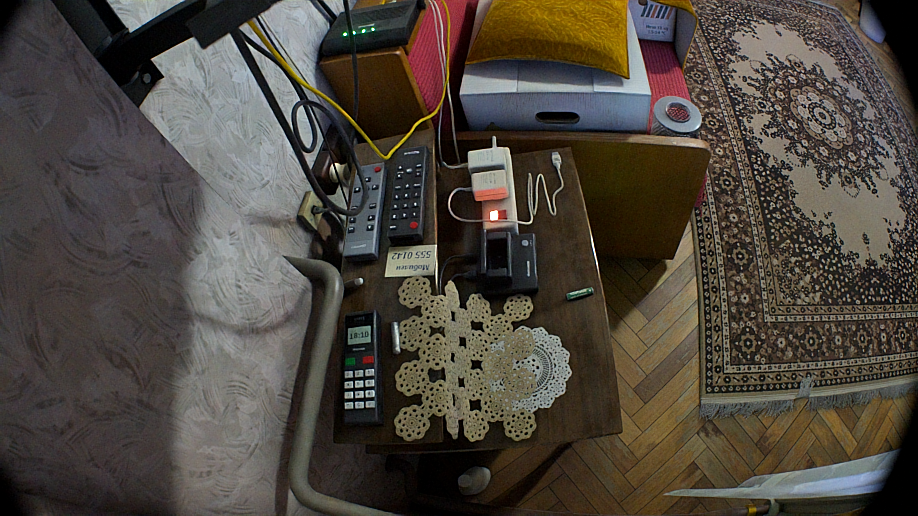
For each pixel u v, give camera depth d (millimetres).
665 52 1150
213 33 130
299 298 606
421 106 880
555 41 809
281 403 564
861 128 1231
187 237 403
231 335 472
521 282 731
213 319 443
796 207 1194
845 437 822
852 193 1138
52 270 248
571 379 656
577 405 635
